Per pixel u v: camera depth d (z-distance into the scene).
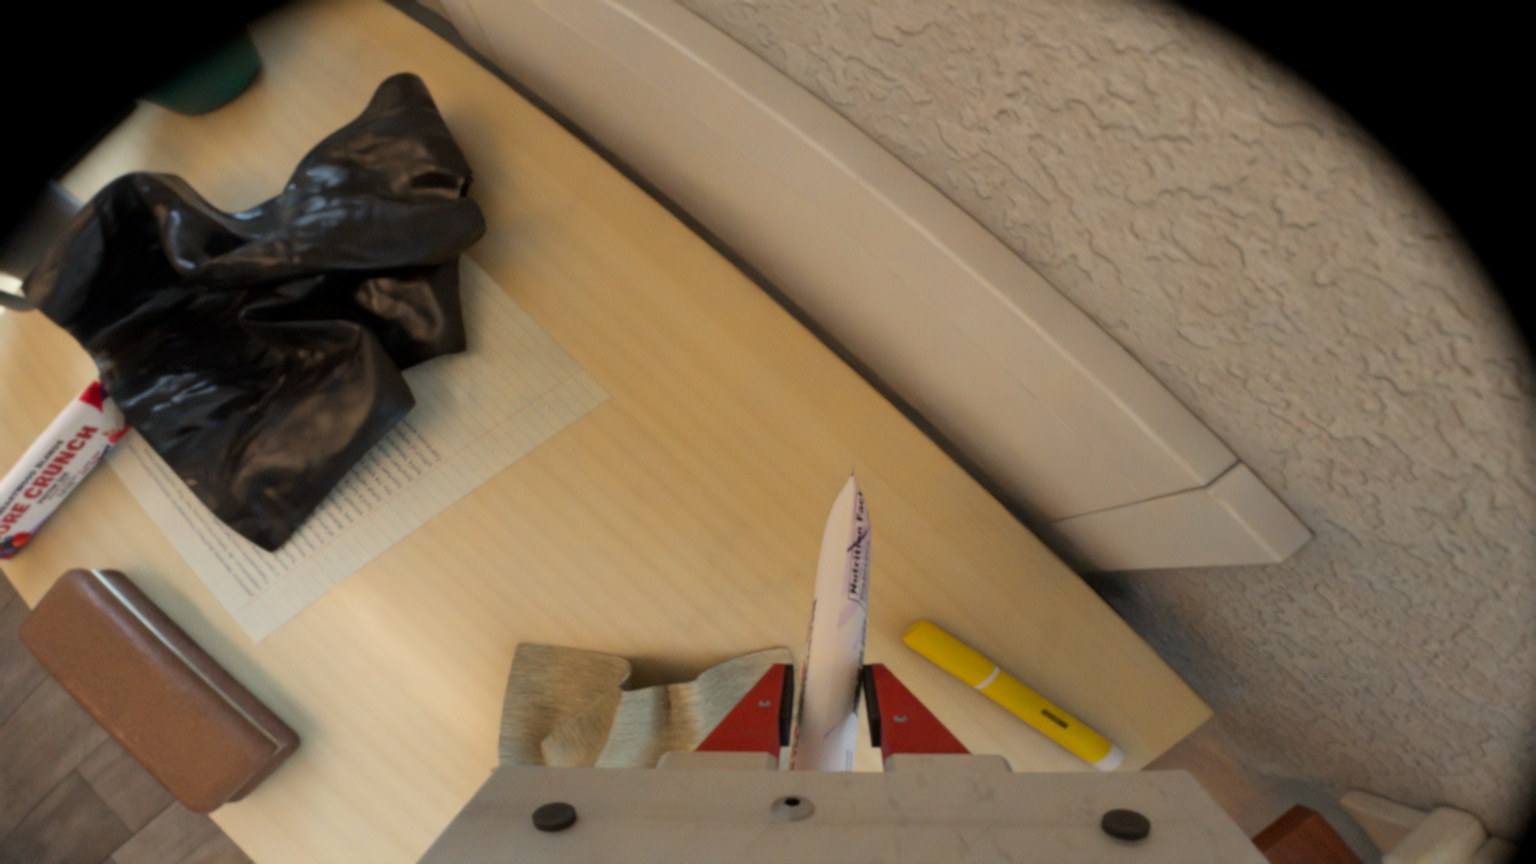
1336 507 0.203
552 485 0.353
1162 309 0.196
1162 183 0.157
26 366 0.366
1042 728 0.331
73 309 0.293
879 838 0.093
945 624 0.345
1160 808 0.094
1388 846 0.330
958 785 0.104
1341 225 0.128
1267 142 0.125
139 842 1.134
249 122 0.360
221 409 0.343
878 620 0.347
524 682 0.345
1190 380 0.212
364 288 0.338
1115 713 0.342
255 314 0.309
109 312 0.328
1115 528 0.302
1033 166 0.185
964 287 0.237
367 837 0.358
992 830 0.093
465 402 0.354
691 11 0.230
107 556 0.363
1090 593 0.343
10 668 1.144
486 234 0.354
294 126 0.358
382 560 0.356
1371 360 0.151
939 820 0.096
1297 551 0.238
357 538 0.357
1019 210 0.207
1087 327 0.224
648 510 0.351
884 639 0.347
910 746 0.133
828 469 0.347
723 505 0.350
